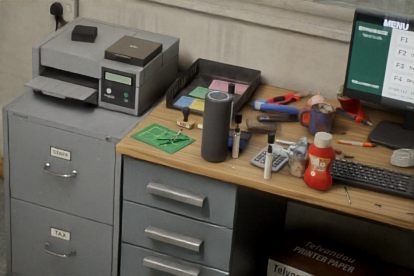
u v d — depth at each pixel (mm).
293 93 3799
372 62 3458
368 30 3427
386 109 3734
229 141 3391
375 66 3458
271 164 3192
